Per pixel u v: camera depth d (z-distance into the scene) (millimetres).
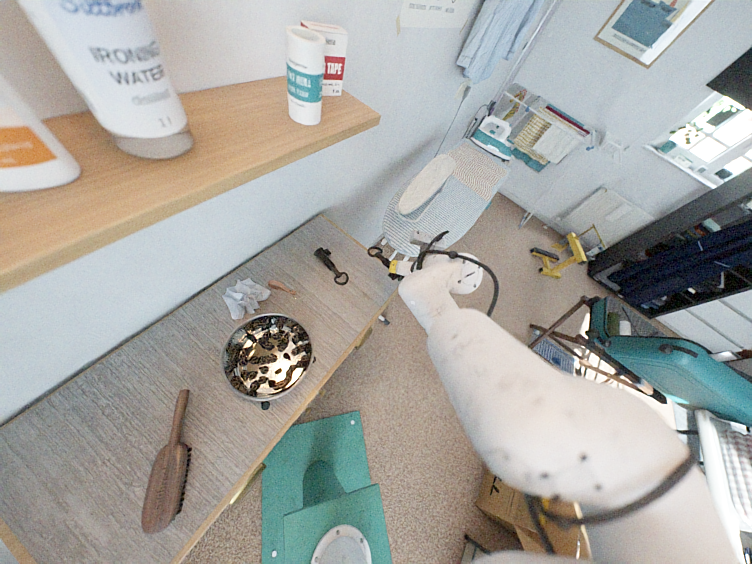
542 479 130
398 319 1672
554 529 1146
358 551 434
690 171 1992
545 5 1518
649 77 1805
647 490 133
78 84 200
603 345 1214
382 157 1018
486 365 176
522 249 2487
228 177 280
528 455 130
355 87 611
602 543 160
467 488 1268
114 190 231
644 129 1983
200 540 930
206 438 477
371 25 524
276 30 380
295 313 655
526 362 167
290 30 295
